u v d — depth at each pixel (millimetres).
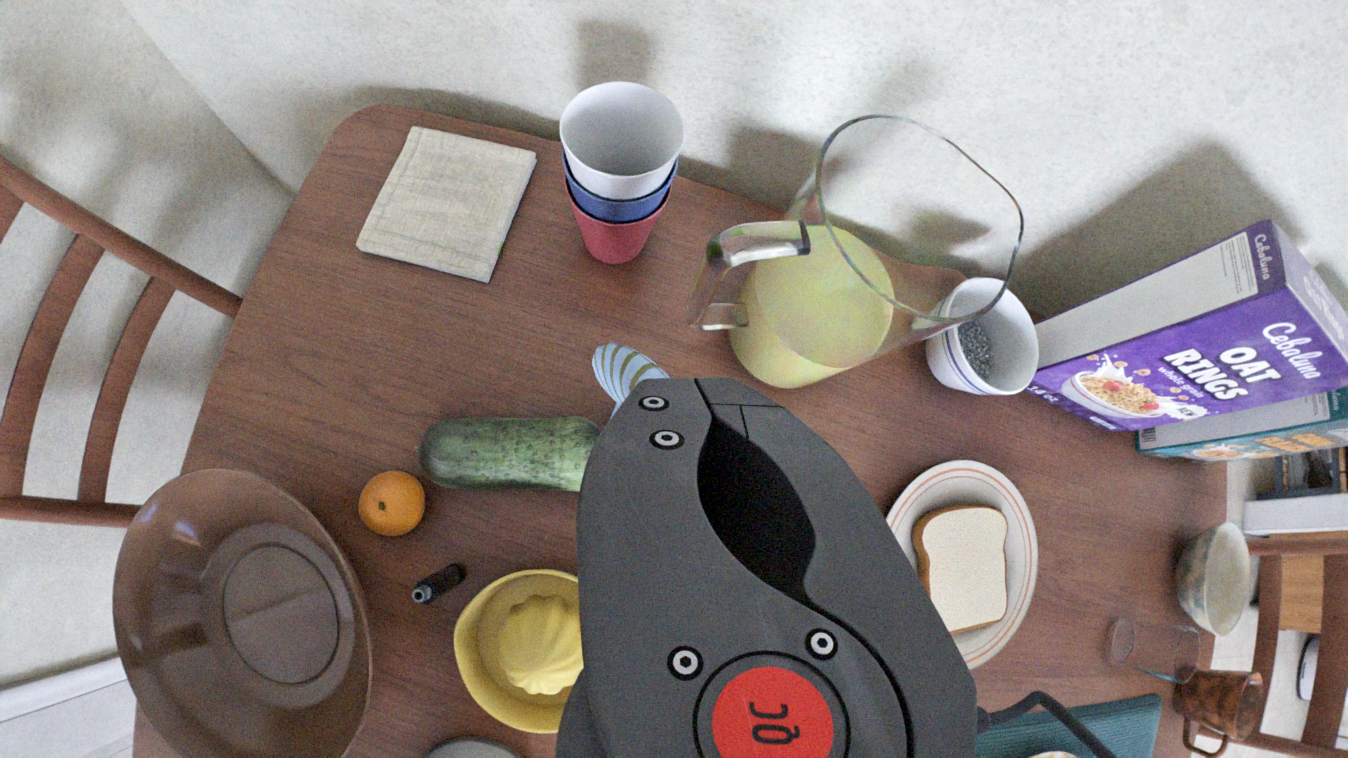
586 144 337
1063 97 278
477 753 304
